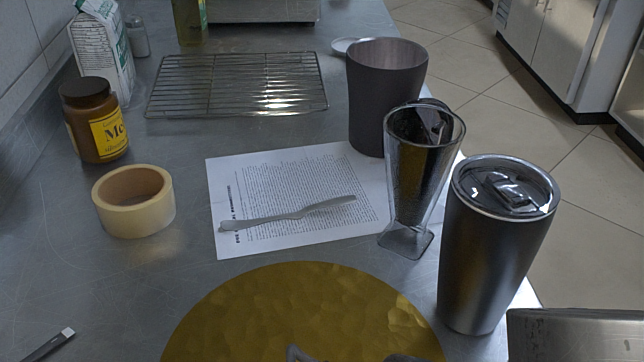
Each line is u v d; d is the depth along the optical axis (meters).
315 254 0.596
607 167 2.289
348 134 0.807
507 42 3.340
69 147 0.769
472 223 0.413
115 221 0.597
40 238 0.612
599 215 2.026
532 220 0.396
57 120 0.809
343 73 0.983
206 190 0.689
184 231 0.625
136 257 0.589
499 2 3.340
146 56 1.036
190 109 0.827
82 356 0.486
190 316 0.514
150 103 0.880
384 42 0.742
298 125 0.827
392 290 0.543
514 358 0.139
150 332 0.508
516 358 0.137
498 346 0.499
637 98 2.426
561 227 1.968
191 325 0.505
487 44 3.407
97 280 0.561
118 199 0.662
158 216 0.613
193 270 0.574
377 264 0.584
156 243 0.608
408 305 0.528
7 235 0.616
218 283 0.559
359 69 0.669
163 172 0.646
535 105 2.742
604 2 2.211
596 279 1.758
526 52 2.886
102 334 0.505
